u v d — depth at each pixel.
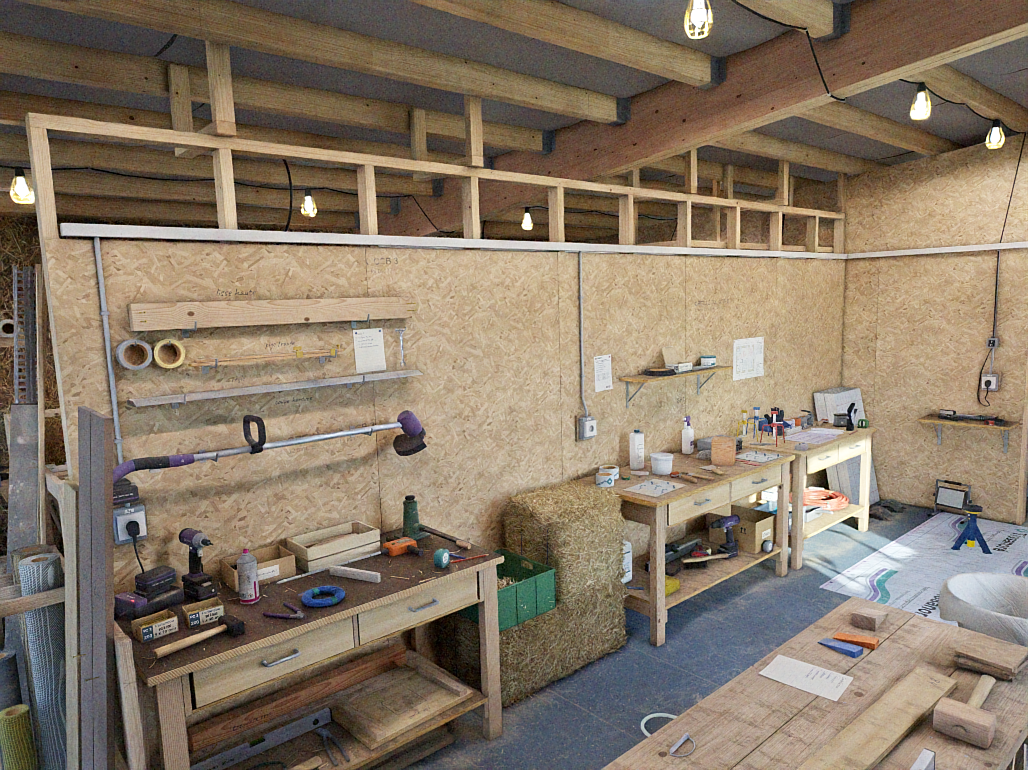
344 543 2.886
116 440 2.482
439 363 3.398
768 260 5.327
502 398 3.681
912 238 5.759
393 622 2.606
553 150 4.407
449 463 3.487
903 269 5.836
